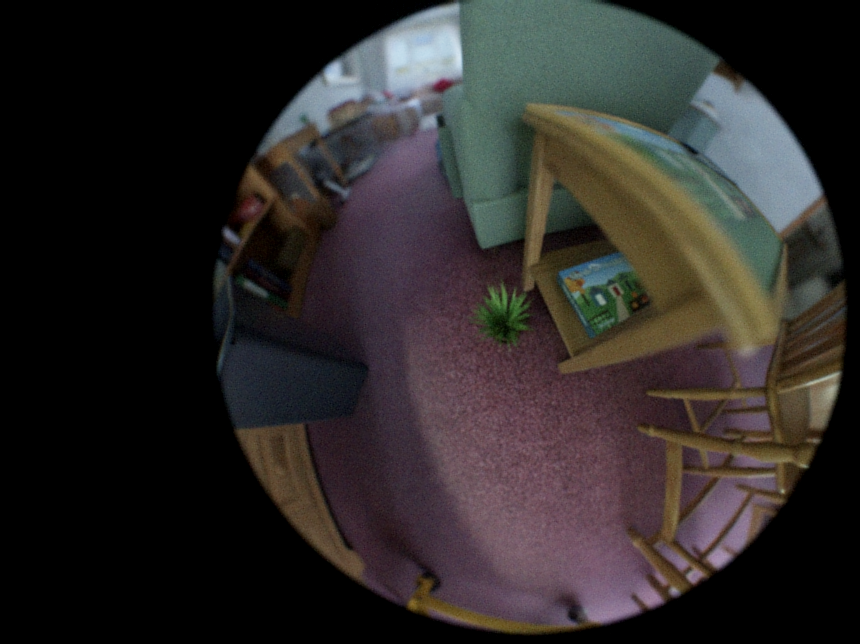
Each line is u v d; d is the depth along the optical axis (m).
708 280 0.082
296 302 0.525
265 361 0.138
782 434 0.113
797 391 0.154
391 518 0.303
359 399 0.466
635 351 0.204
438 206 0.866
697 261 0.086
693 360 0.634
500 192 0.455
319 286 0.616
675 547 0.171
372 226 0.792
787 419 0.128
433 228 0.794
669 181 0.087
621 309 0.454
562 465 0.463
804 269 0.958
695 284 0.114
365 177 1.068
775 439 0.124
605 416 0.534
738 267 0.065
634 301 0.468
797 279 1.111
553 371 0.585
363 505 0.296
